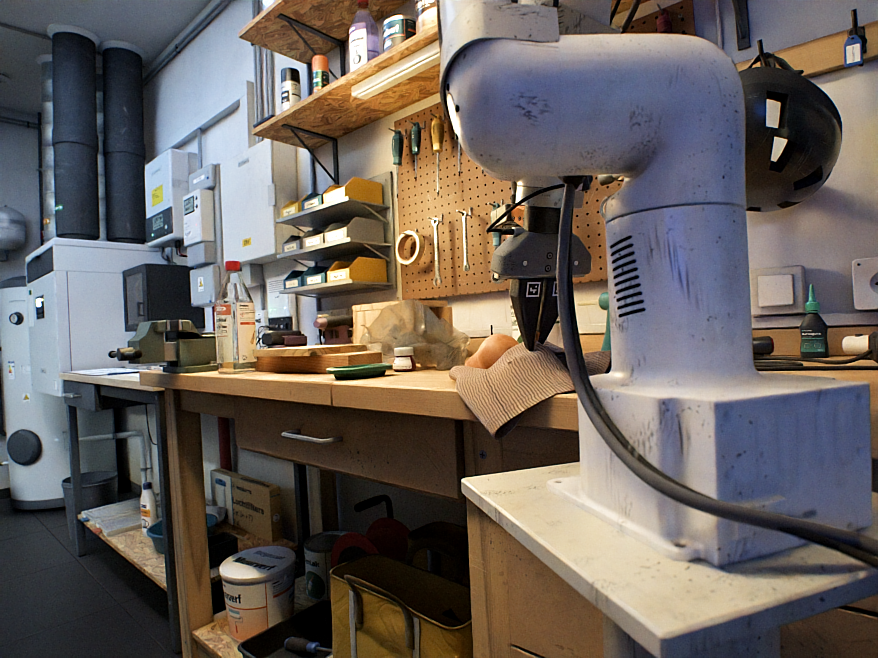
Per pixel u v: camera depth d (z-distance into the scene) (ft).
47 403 9.732
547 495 1.102
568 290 1.078
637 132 0.927
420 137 4.743
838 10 2.819
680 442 0.797
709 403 0.742
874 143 2.747
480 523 2.316
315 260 5.993
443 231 4.751
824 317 2.875
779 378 0.948
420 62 4.054
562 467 1.313
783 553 0.765
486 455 2.279
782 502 0.756
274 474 7.017
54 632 5.544
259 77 6.842
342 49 5.721
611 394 0.915
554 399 1.865
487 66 0.905
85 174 8.319
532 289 1.996
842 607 1.424
